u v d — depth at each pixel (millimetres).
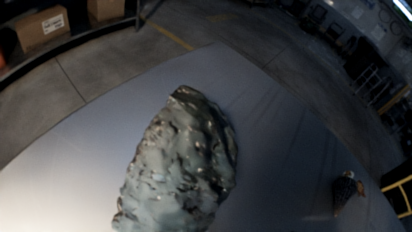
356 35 3963
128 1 1807
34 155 79
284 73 2024
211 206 78
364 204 137
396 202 1203
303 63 2497
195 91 103
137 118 118
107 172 92
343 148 175
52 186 75
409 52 2203
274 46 2455
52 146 87
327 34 4673
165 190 66
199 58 178
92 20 1244
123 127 111
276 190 118
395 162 2122
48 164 80
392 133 2893
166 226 66
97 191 84
